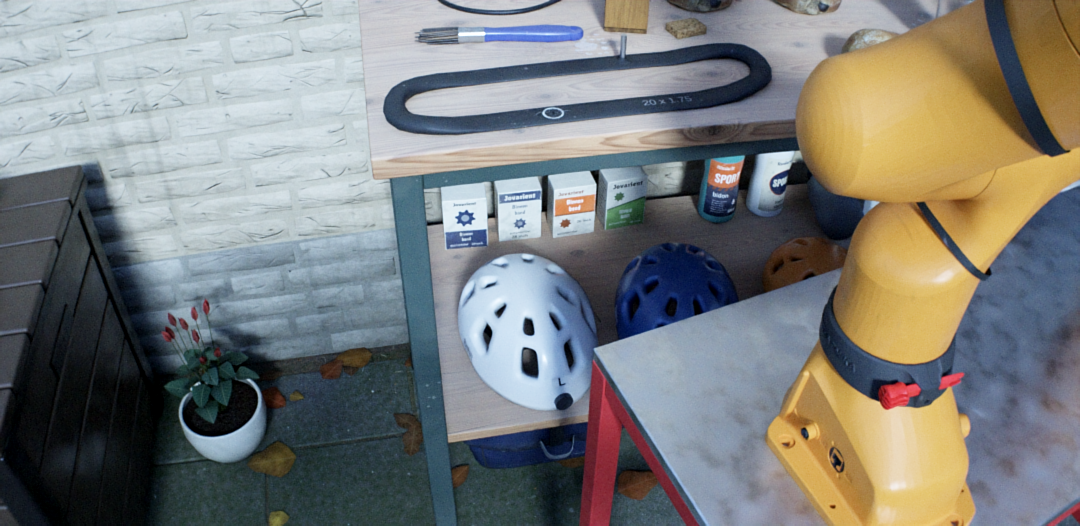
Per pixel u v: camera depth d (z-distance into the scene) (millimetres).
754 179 1593
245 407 1616
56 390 1179
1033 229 1036
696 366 861
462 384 1316
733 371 857
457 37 1051
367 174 1575
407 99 944
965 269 610
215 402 1519
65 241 1241
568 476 1628
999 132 471
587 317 1342
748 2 1172
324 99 1453
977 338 890
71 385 1233
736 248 1556
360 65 1424
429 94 966
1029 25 412
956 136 494
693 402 827
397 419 1719
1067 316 915
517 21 1107
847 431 706
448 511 1334
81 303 1325
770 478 761
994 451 776
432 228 1589
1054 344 882
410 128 896
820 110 548
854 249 669
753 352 876
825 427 736
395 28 1093
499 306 1294
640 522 1552
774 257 1426
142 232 1549
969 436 790
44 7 1218
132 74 1338
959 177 519
